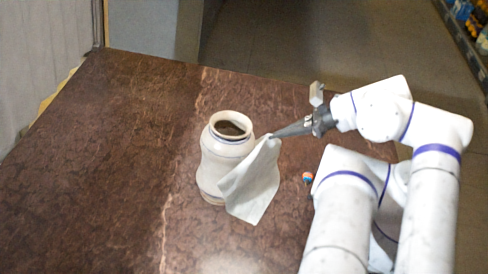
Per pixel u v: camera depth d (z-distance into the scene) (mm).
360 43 4371
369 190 1097
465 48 4377
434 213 845
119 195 1356
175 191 1403
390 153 1719
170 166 1485
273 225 1356
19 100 1455
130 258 1194
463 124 1004
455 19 4846
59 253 1174
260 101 1861
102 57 1940
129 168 1450
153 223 1294
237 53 3848
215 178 1309
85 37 1909
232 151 1238
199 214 1346
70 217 1267
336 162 1195
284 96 1917
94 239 1223
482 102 3828
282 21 4495
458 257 2451
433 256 786
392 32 4696
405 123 1018
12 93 1419
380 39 4514
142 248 1224
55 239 1204
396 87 1128
